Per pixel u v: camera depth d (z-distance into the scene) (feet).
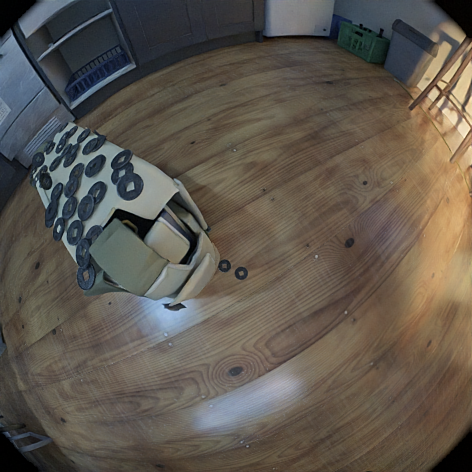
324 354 1.143
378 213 1.419
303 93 1.930
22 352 1.148
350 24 2.021
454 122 1.834
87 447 0.761
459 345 0.852
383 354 1.067
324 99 1.888
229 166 1.632
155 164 1.709
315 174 1.560
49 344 1.222
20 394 0.848
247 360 1.181
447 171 1.514
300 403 1.033
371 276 1.275
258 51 2.423
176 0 1.202
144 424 1.000
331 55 2.416
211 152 1.694
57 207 0.571
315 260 1.353
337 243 1.376
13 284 1.461
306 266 1.346
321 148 1.643
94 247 0.444
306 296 1.285
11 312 1.330
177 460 0.851
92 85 1.932
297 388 1.079
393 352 1.054
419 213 1.383
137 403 1.075
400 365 0.997
